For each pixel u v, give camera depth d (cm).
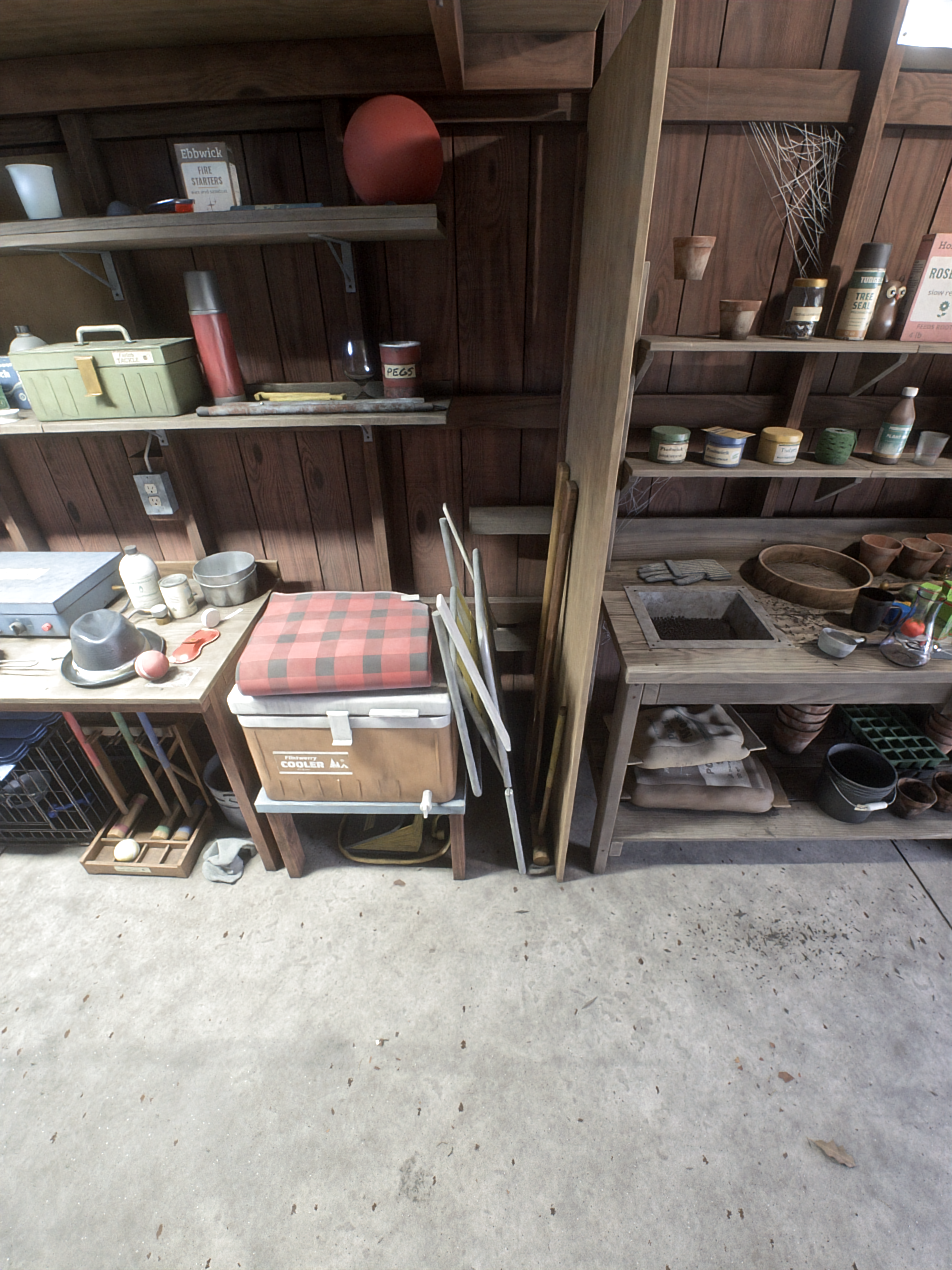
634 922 163.8
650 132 72.8
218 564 172.8
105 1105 126.9
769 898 169.2
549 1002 145.8
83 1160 118.3
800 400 148.6
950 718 178.6
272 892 173.3
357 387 147.2
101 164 126.2
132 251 138.6
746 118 118.8
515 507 165.8
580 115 119.3
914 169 126.3
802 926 161.5
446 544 166.8
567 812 155.0
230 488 174.8
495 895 171.8
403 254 138.8
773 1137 120.8
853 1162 116.1
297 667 126.2
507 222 134.6
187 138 125.6
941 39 106.9
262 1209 112.1
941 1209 109.4
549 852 184.5
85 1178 115.8
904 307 128.5
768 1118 123.8
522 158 127.4
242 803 159.7
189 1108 126.7
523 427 158.6
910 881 172.5
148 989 149.0
